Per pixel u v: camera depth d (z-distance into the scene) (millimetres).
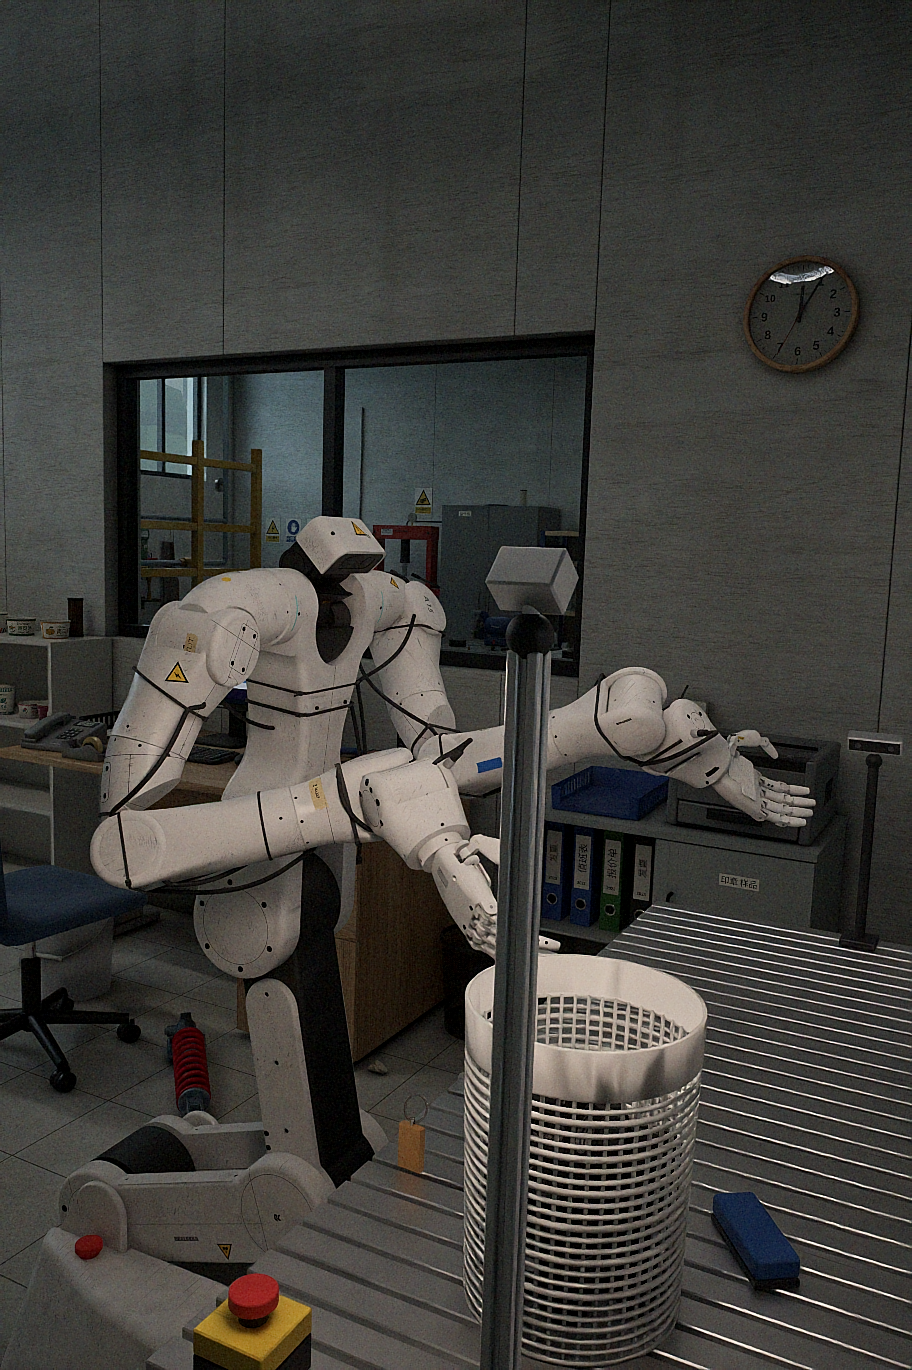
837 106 2884
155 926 4100
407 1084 2962
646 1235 905
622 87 3144
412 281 3522
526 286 3341
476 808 3603
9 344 4398
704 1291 1009
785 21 2923
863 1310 991
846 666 3013
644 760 1496
